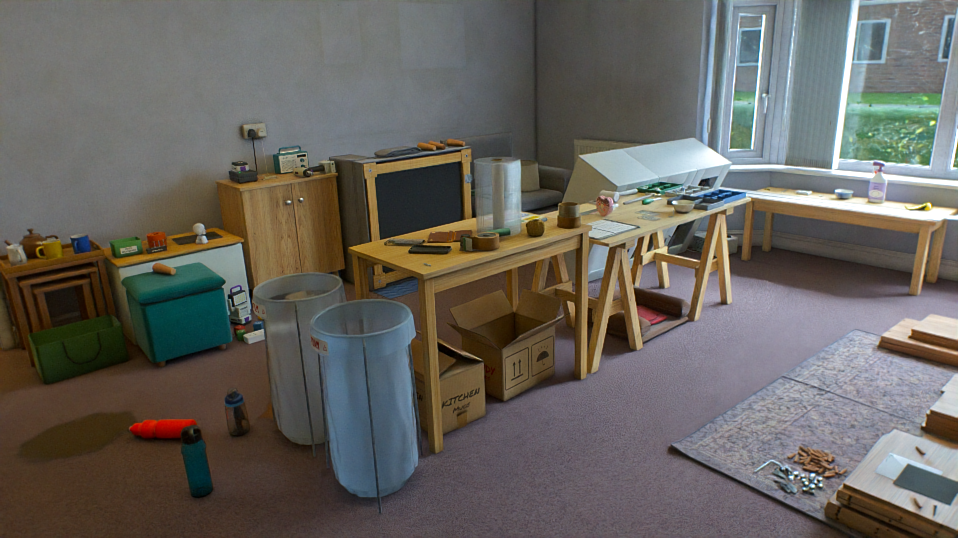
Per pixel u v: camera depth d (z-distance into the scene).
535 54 5.715
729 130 4.854
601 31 5.150
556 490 2.238
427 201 4.419
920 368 2.968
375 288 4.252
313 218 4.127
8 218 3.454
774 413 2.646
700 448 2.431
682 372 3.030
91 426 2.748
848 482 1.997
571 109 5.554
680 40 4.668
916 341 3.101
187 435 2.207
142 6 3.660
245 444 2.581
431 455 2.463
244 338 3.549
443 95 5.155
